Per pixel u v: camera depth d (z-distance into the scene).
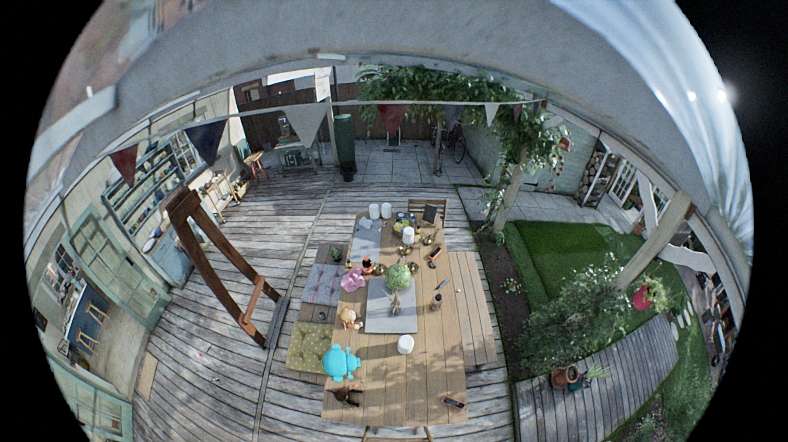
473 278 1.967
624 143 0.690
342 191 3.928
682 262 0.283
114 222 1.105
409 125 5.656
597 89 0.112
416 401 0.983
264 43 0.114
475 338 1.522
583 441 0.662
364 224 2.074
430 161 4.830
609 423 0.643
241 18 0.089
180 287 2.146
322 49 0.128
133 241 1.419
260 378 1.549
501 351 1.770
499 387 1.491
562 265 2.492
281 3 0.089
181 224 0.916
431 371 1.122
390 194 3.815
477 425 1.243
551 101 1.422
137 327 1.471
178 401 1.013
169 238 1.985
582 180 3.564
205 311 2.015
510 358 1.697
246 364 1.632
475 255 2.746
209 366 1.498
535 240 2.903
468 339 1.523
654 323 1.216
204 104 2.590
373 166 4.648
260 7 0.087
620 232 2.951
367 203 3.626
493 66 0.138
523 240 2.921
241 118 5.262
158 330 1.597
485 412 1.328
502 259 2.664
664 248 0.430
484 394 1.466
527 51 0.111
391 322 1.365
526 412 1.163
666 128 0.089
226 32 0.095
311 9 0.098
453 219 3.294
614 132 0.779
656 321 1.215
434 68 1.485
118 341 1.089
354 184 4.096
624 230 2.990
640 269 0.573
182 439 0.657
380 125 5.688
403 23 0.111
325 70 2.952
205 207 2.788
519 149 1.873
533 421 1.071
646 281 0.519
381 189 3.944
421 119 5.505
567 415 0.983
